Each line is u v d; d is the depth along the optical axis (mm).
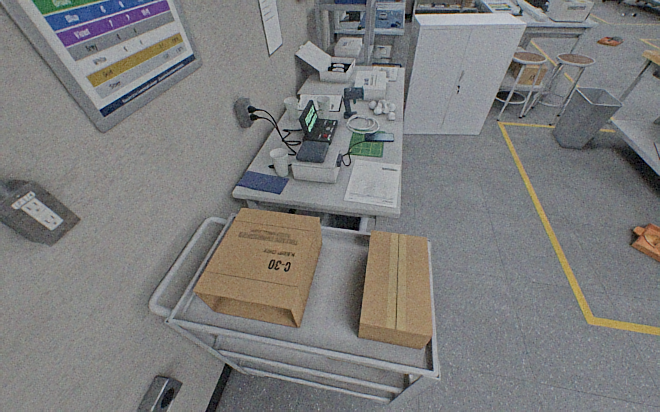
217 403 1332
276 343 712
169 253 893
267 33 1379
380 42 2924
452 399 1331
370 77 1733
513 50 2342
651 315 1589
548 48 4930
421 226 2097
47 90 521
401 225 2108
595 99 2670
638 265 1819
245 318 789
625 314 1597
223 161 1137
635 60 4420
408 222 2128
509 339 1516
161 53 760
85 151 601
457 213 2182
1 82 457
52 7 508
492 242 1977
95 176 629
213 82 1009
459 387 1365
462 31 2257
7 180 480
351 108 1600
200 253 1058
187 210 954
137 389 830
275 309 802
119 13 632
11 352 515
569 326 1557
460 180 2461
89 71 584
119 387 764
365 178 1150
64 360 611
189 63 870
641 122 2676
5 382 512
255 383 1397
